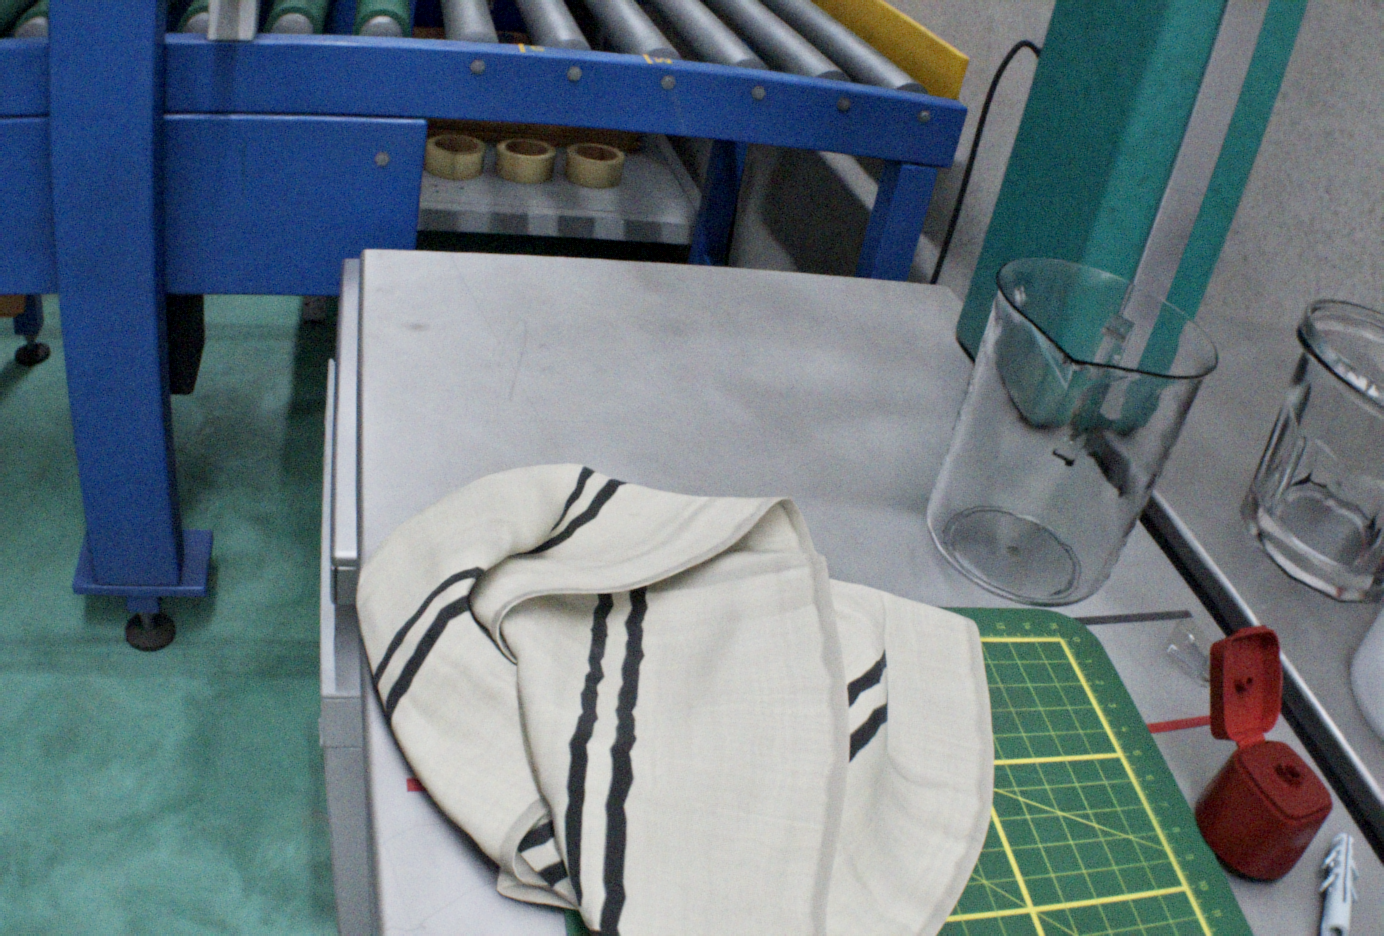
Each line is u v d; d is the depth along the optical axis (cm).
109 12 82.9
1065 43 43.2
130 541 115.0
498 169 198.6
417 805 26.8
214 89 95.7
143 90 88.0
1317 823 28.1
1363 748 34.1
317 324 190.2
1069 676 34.4
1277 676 31.1
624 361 45.8
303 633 132.4
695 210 201.3
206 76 94.8
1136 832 29.4
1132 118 39.6
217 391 169.1
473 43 101.3
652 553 34.0
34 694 114.8
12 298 134.2
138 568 117.3
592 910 23.2
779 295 53.3
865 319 53.0
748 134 111.1
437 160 192.9
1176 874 28.3
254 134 98.9
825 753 26.7
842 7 142.3
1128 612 38.2
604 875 23.6
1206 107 39.3
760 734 26.7
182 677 122.5
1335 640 39.0
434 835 26.2
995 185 119.2
